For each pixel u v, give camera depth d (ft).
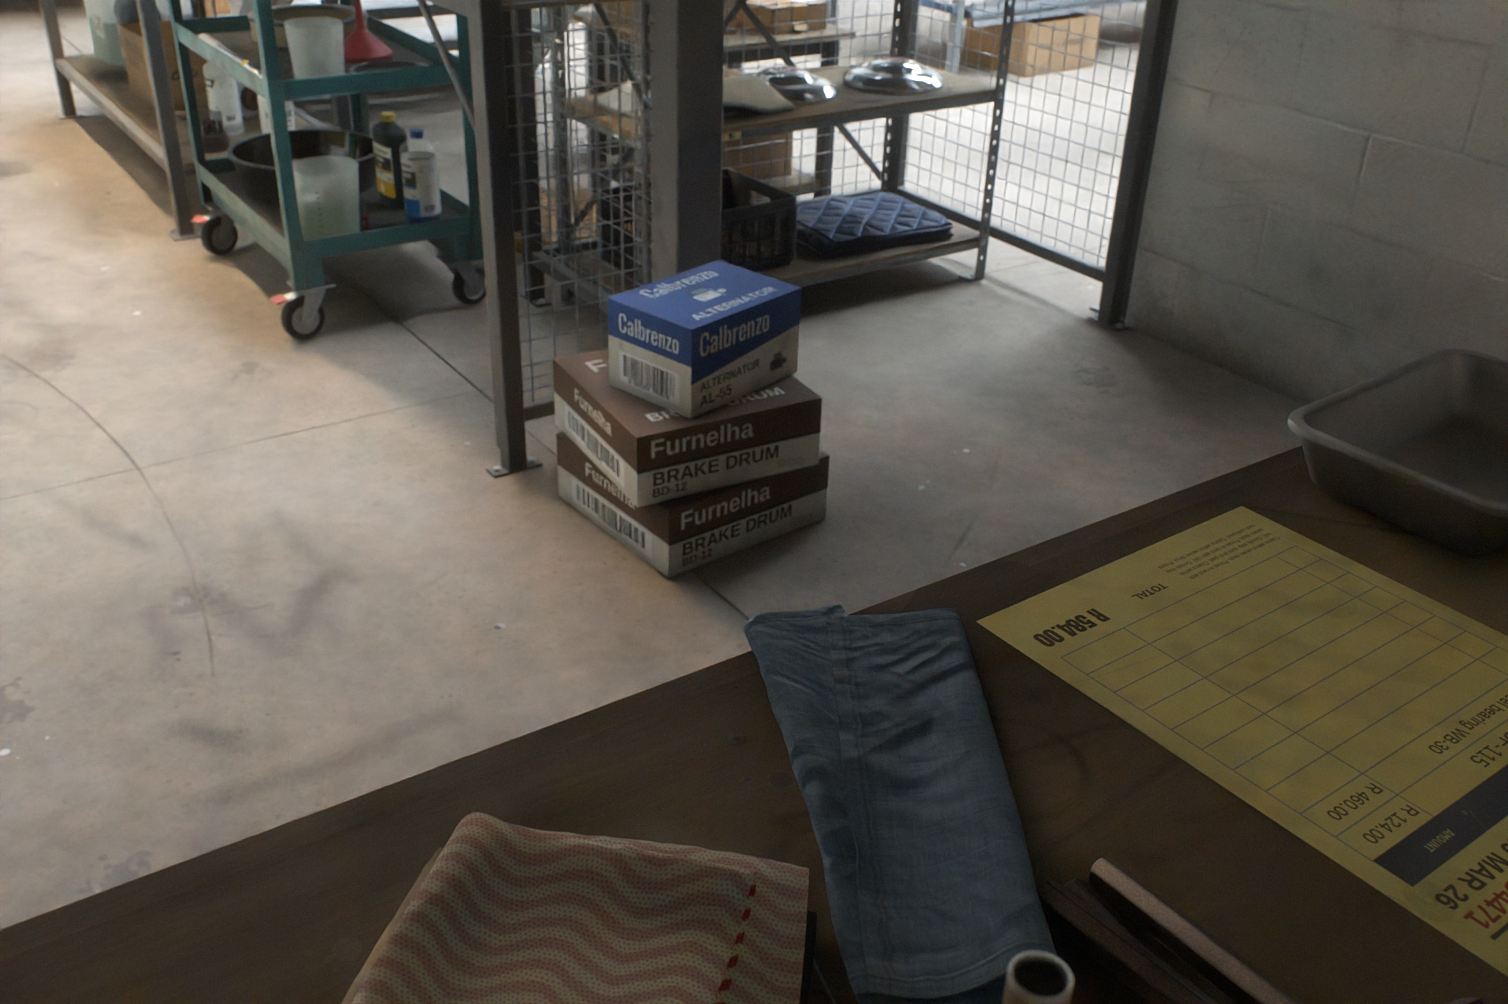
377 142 11.287
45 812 6.074
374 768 6.392
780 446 8.026
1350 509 2.604
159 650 7.138
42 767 6.329
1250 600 2.312
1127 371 10.657
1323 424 2.671
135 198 13.625
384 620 7.435
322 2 12.571
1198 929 1.560
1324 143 9.569
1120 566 2.394
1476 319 8.993
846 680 2.060
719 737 1.963
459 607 7.565
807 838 1.790
